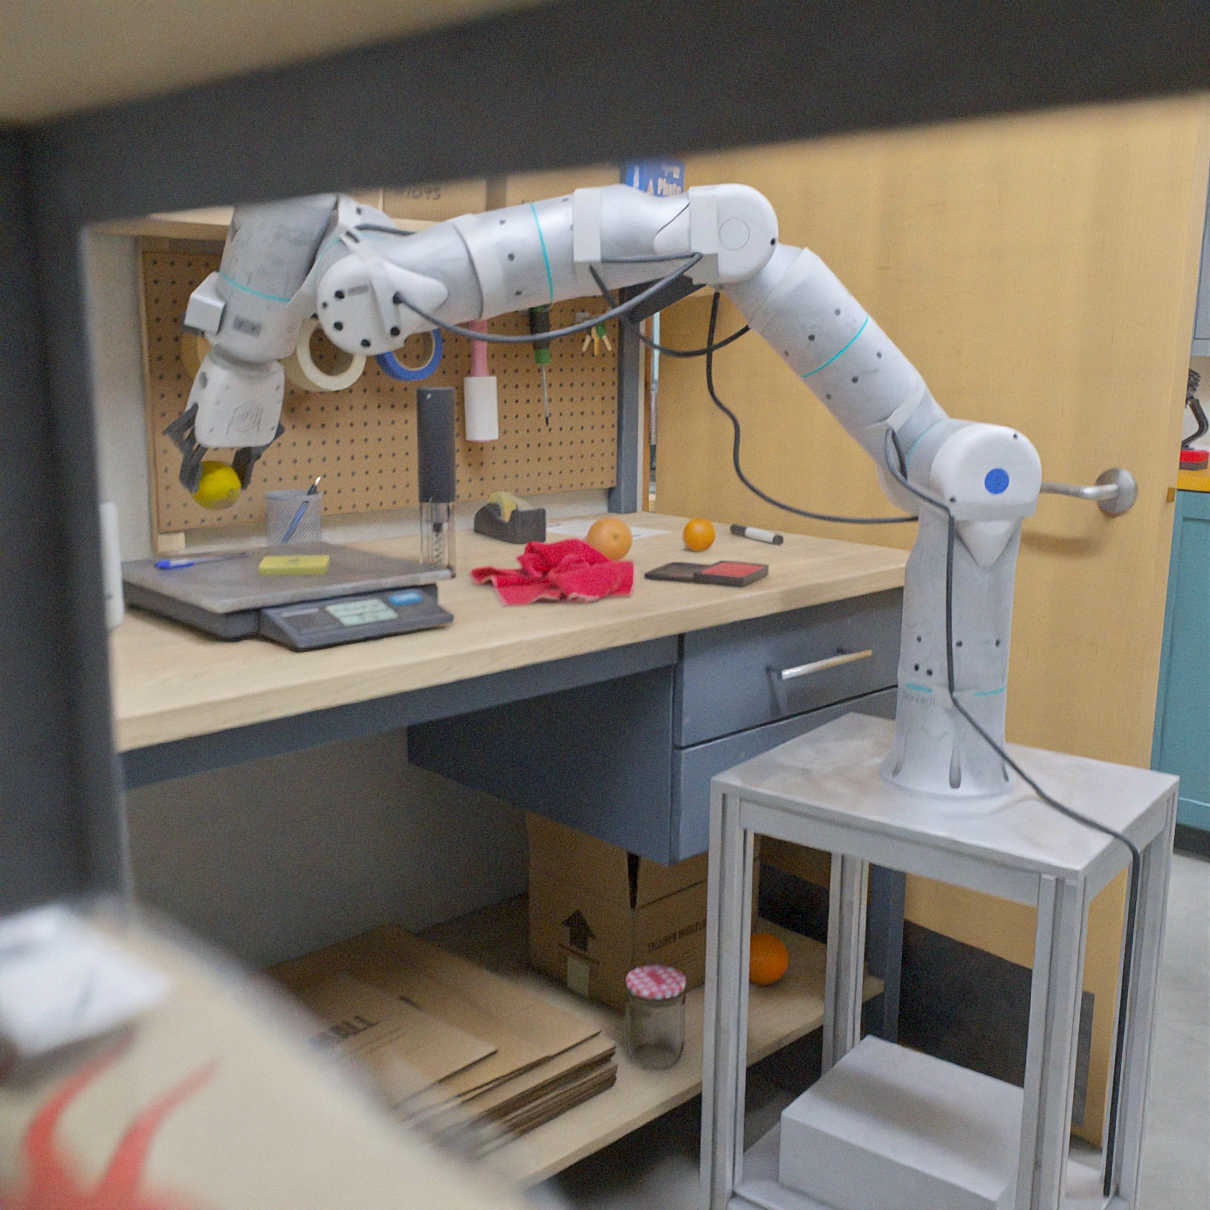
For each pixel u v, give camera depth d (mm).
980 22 196
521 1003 1941
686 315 2477
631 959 2041
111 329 1835
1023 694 2050
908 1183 1610
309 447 2036
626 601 1700
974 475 1482
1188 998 2537
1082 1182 1742
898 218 2111
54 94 376
